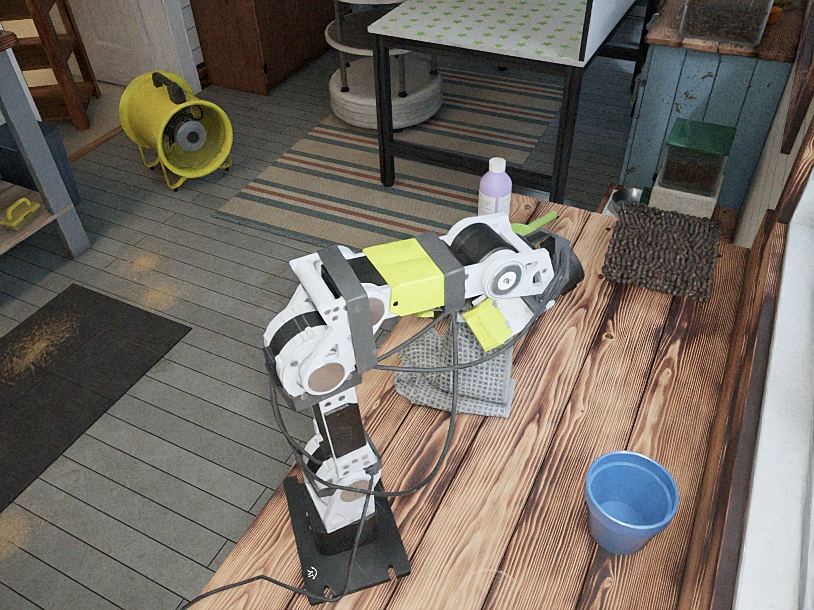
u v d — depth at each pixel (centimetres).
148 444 203.4
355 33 327.4
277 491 90.8
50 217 258.1
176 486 192.0
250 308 247.8
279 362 60.8
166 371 225.6
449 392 101.5
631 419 97.8
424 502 88.9
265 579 80.0
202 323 242.6
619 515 85.7
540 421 98.1
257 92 382.9
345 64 327.5
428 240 65.7
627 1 259.1
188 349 233.0
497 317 69.4
